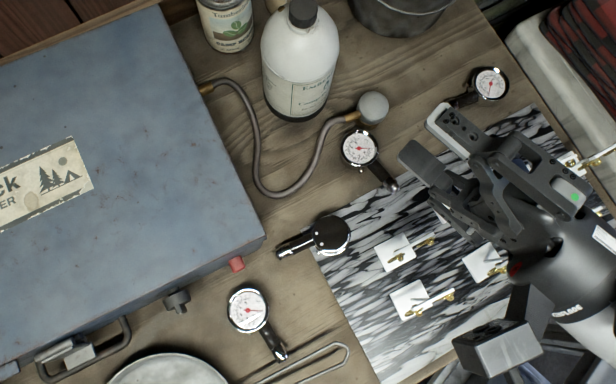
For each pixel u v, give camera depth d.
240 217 0.504
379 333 0.598
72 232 0.493
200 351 0.587
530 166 0.662
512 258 0.346
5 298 0.474
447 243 0.630
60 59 0.542
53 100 0.529
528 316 0.302
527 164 0.656
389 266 0.614
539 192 0.267
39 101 0.528
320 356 0.591
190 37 0.695
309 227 0.628
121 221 0.498
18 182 0.503
